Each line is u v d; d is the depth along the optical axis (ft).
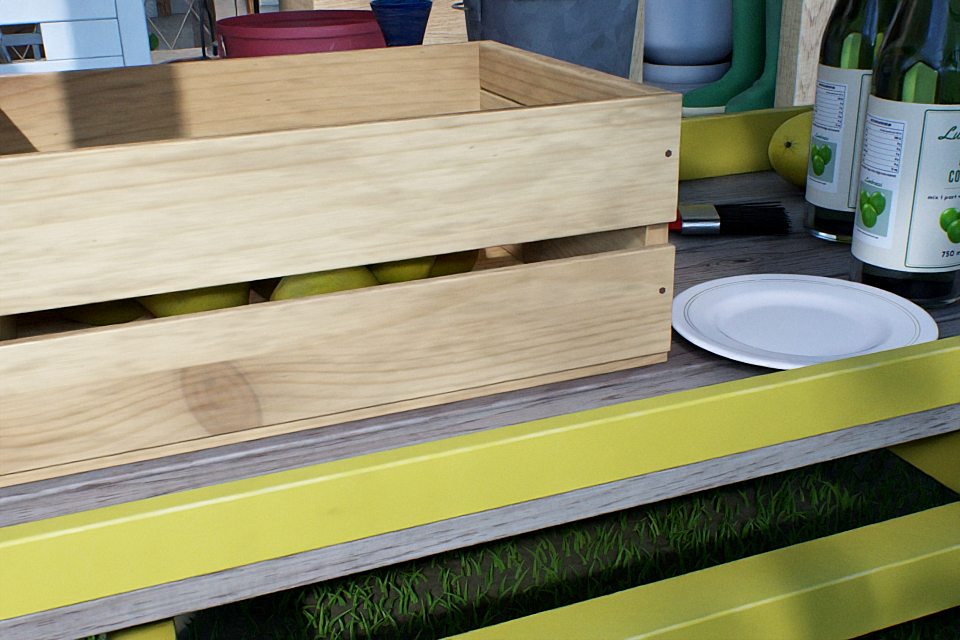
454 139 1.737
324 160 1.670
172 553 1.410
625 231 2.044
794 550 2.003
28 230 1.546
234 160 1.619
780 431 1.733
